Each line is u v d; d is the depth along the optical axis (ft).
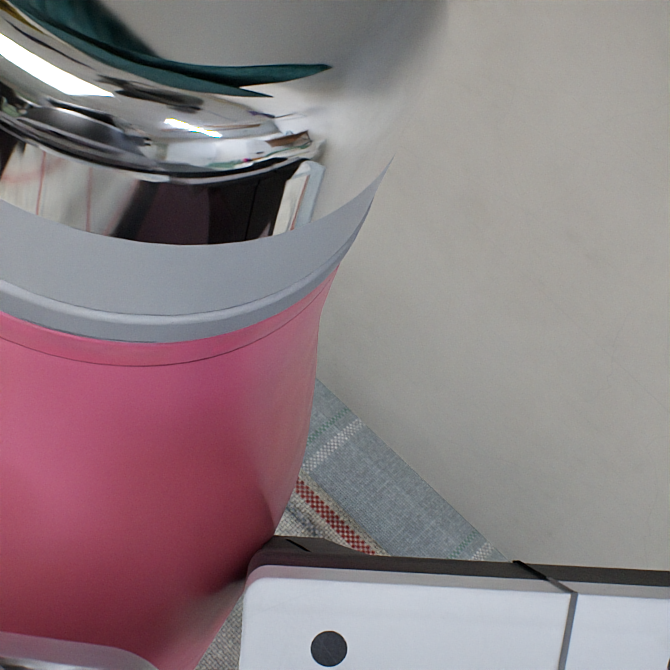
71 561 0.482
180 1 0.342
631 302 1.279
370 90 0.353
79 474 0.451
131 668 0.298
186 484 0.476
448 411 1.551
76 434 0.434
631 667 0.354
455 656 0.352
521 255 1.342
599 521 1.477
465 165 1.328
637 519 1.434
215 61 0.334
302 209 0.366
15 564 0.480
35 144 0.329
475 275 1.401
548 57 1.192
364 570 0.363
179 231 0.353
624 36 1.129
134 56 0.327
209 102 0.330
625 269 1.262
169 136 0.328
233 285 0.384
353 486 1.139
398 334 1.537
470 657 0.352
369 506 1.133
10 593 0.492
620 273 1.269
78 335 0.390
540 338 1.387
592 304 1.313
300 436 0.544
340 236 0.407
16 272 0.372
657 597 0.354
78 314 0.382
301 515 1.102
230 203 0.348
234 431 0.471
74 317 0.383
